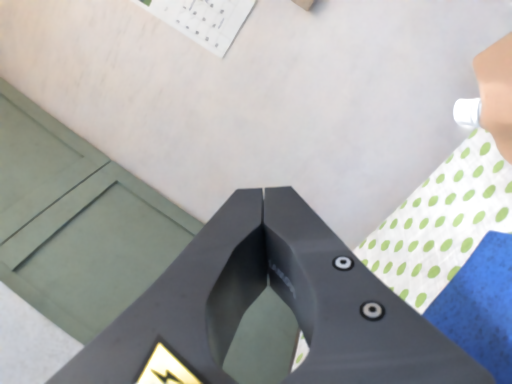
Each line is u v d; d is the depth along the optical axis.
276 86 0.899
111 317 0.756
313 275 0.085
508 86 0.165
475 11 0.702
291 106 0.912
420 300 0.413
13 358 0.510
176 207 1.111
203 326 0.074
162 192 1.136
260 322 0.970
